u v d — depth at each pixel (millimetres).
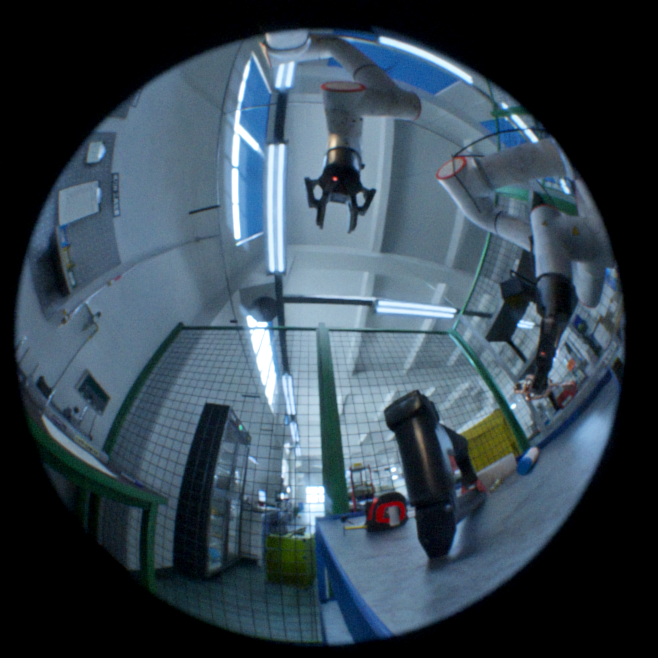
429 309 1871
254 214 3282
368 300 1836
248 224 3049
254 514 1336
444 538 50
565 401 225
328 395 940
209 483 943
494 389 941
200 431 1288
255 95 1116
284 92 478
